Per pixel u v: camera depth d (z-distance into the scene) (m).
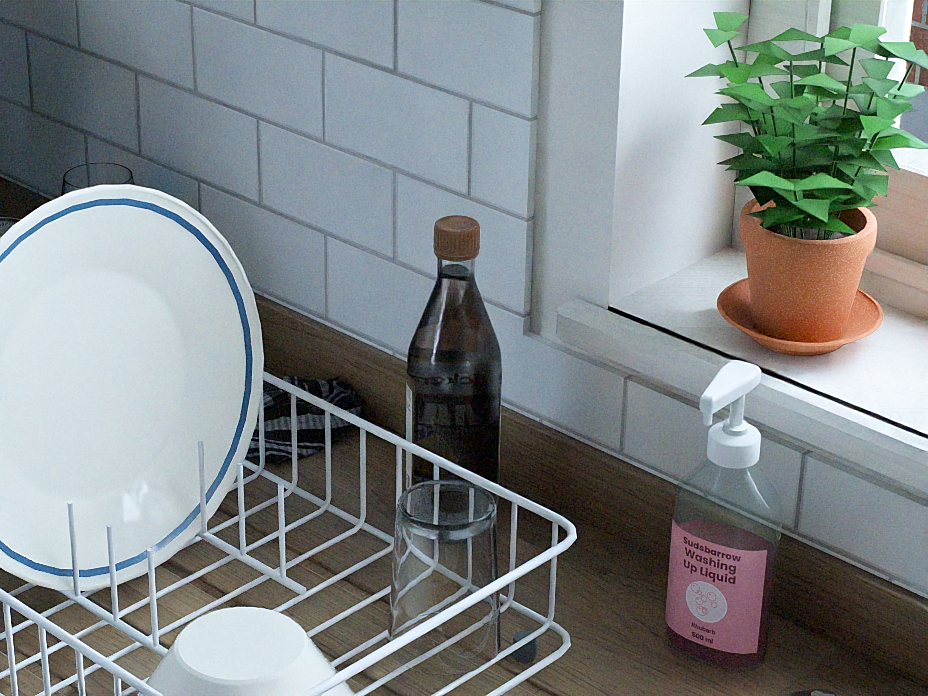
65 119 1.842
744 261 1.545
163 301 1.436
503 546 1.513
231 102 1.676
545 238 1.496
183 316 1.447
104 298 1.399
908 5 1.426
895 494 1.344
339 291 1.660
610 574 1.483
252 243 1.716
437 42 1.495
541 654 1.396
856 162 1.336
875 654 1.389
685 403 1.445
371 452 1.628
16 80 1.875
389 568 1.485
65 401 1.389
